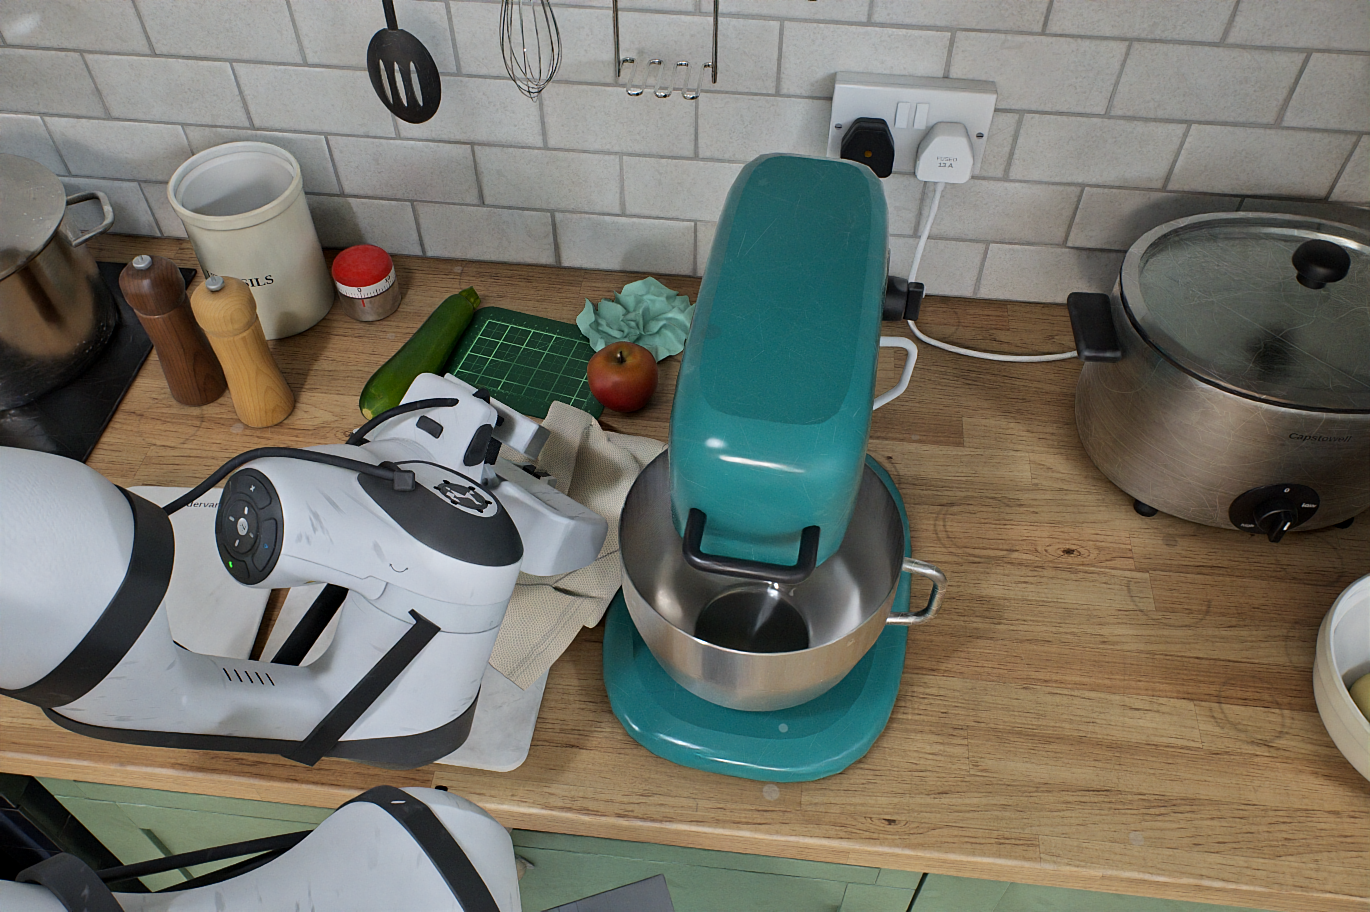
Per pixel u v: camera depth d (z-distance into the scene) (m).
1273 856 0.838
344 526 0.660
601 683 0.928
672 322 1.191
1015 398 1.135
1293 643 0.955
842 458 0.646
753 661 0.735
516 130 1.128
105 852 1.183
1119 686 0.928
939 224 1.159
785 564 0.705
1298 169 1.066
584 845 1.007
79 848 1.135
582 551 0.851
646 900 0.859
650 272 1.252
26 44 1.113
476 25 1.045
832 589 0.902
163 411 1.119
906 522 1.000
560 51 1.056
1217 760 0.887
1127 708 0.915
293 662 0.716
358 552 0.658
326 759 0.885
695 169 1.140
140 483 1.061
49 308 1.076
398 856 0.491
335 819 0.515
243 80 1.117
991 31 0.998
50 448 1.080
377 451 0.754
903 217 1.157
